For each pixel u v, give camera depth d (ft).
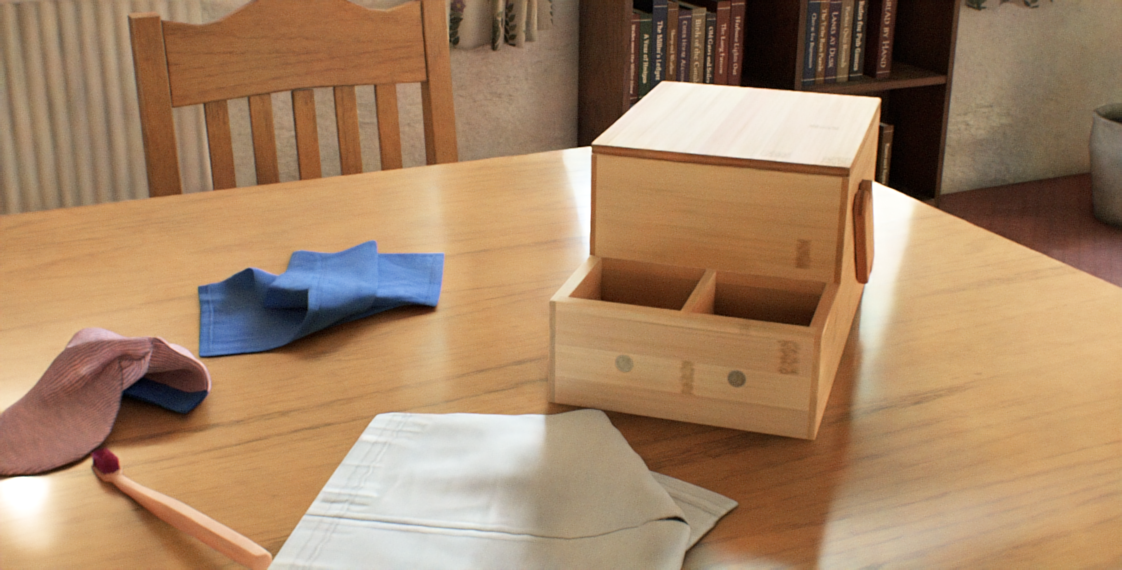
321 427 2.637
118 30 8.528
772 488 2.439
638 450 2.566
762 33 10.679
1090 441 2.623
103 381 2.693
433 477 2.435
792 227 2.770
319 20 5.131
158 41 4.862
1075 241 11.194
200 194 4.009
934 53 11.101
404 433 2.602
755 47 10.794
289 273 3.294
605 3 9.816
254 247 3.587
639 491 2.305
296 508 2.353
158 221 3.775
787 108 3.146
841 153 2.793
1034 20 12.213
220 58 4.982
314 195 4.014
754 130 2.956
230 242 3.621
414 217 3.835
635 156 2.818
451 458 2.510
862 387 2.835
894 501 2.401
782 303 2.827
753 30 10.786
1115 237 11.302
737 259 2.826
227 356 2.940
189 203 3.928
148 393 2.740
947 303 3.280
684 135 2.910
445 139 5.440
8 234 3.658
